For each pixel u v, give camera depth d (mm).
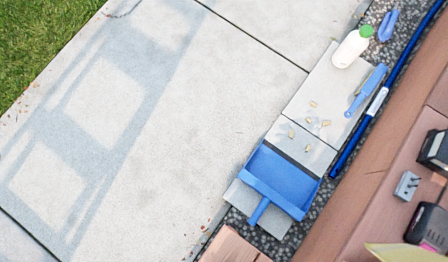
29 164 1143
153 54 1261
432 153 698
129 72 1240
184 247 1069
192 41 1276
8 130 1177
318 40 1277
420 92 917
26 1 1332
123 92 1218
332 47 1247
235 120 1188
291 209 1011
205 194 1116
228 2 1325
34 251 1062
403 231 694
